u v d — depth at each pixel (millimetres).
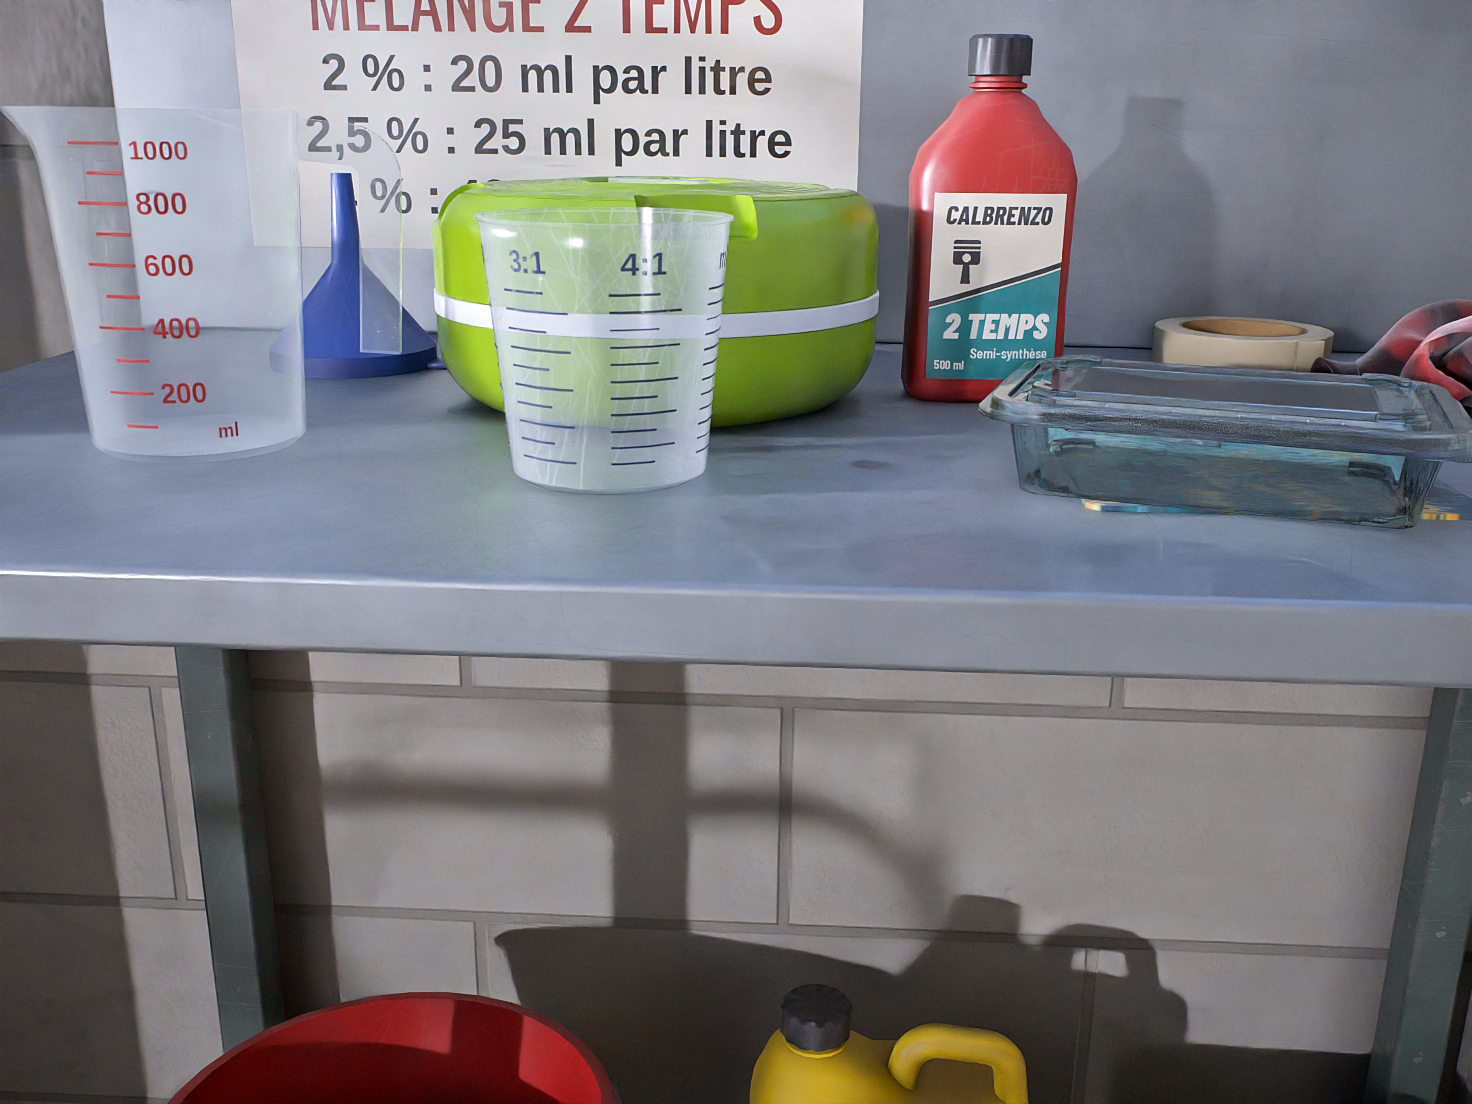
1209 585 472
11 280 1012
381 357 827
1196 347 868
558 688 1085
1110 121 922
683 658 475
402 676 1089
